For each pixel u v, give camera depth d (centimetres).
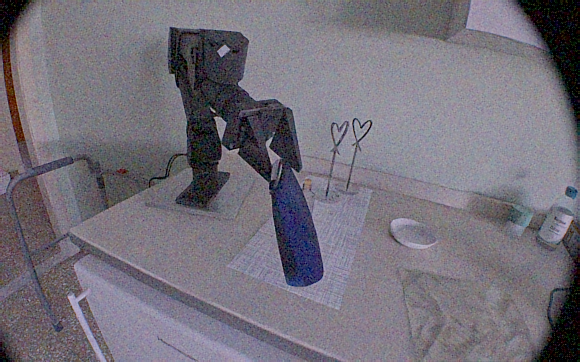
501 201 66.4
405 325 37.5
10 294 131.0
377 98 70.9
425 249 54.2
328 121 78.8
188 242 50.9
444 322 38.0
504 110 59.2
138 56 97.1
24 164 284.7
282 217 25.6
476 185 68.8
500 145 62.6
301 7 69.0
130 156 121.4
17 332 112.0
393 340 35.3
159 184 71.0
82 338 117.6
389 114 71.2
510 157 62.5
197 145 57.8
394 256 51.6
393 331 36.6
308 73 75.6
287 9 70.6
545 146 57.7
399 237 53.4
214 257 47.8
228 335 40.3
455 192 70.4
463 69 59.8
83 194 153.8
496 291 43.9
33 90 120.9
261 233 54.8
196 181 64.5
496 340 34.8
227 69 39.3
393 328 37.0
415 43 61.9
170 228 54.3
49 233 183.0
